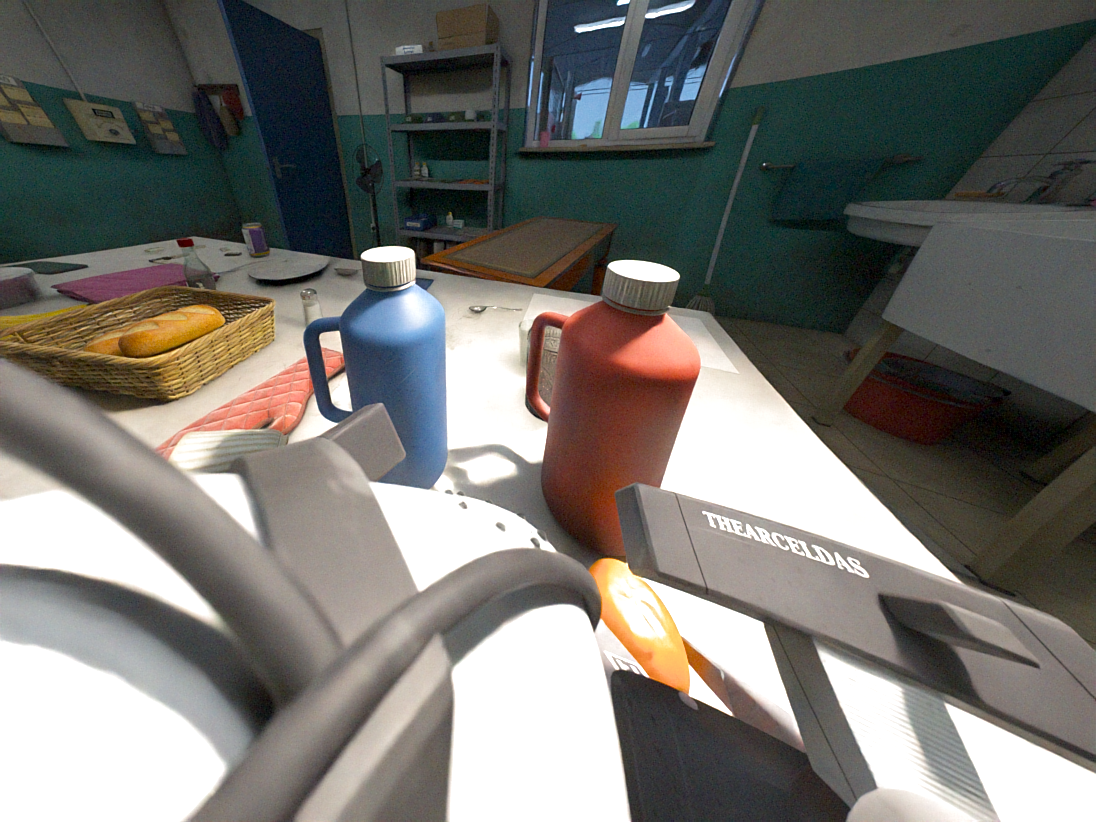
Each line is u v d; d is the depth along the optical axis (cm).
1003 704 12.5
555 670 6.8
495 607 6.4
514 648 6.2
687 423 45.7
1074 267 91.4
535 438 42.6
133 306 64.8
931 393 132.4
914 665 12.6
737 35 185.2
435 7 230.0
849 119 181.8
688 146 197.5
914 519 114.3
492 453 40.4
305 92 264.1
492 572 5.5
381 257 27.6
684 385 23.2
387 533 5.3
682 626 27.5
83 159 279.2
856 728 12.2
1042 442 144.5
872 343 128.4
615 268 25.2
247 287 90.5
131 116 299.4
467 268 109.7
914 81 173.0
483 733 5.2
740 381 54.5
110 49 288.1
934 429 136.8
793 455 42.2
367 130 283.9
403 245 315.2
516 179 250.7
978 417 156.9
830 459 42.2
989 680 12.7
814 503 37.2
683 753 13.8
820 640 12.8
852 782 12.4
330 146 295.1
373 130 281.7
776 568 13.5
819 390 164.8
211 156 354.0
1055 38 162.4
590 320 26.4
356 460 14.2
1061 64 164.0
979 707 12.4
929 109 174.6
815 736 13.1
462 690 5.2
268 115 237.2
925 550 34.8
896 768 12.0
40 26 260.8
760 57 183.4
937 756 12.1
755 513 35.5
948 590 13.9
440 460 35.9
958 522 115.6
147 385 47.8
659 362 22.9
